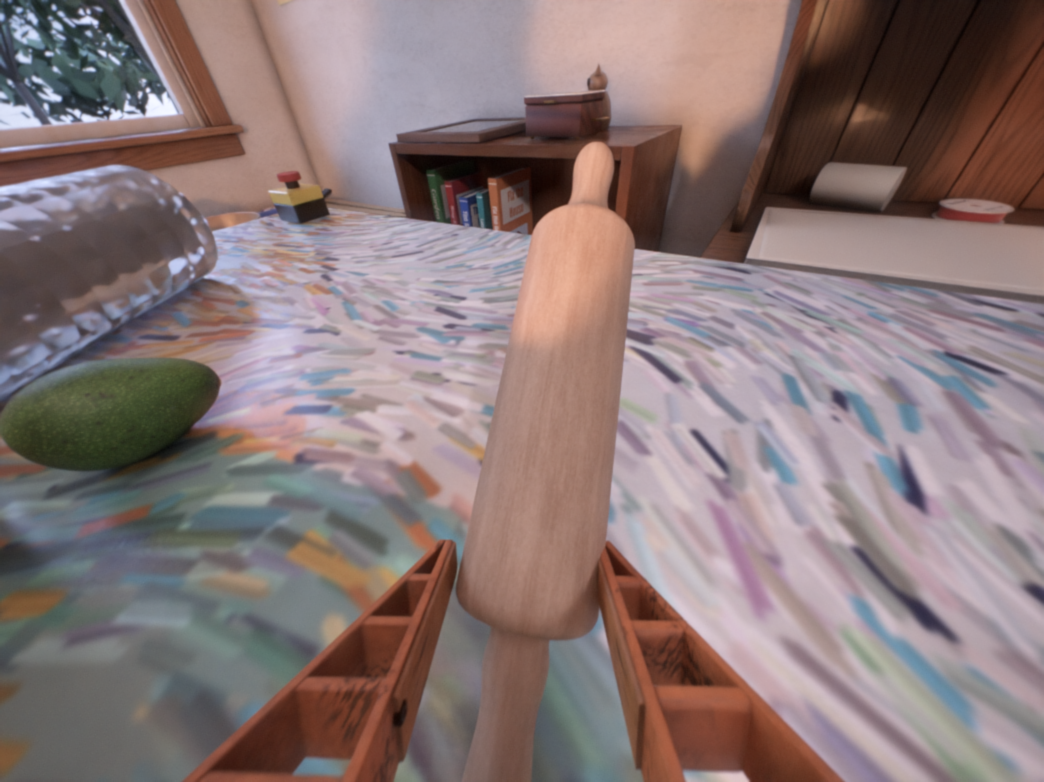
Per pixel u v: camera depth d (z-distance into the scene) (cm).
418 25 100.2
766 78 70.4
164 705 14.5
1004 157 58.9
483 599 9.0
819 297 36.2
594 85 76.3
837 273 46.8
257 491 22.3
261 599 17.4
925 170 64.1
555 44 85.7
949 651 14.3
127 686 15.1
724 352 30.2
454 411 26.7
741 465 21.6
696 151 82.7
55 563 19.4
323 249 57.2
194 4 115.9
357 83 121.7
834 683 13.8
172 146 120.7
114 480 23.6
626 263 12.9
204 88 122.5
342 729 6.4
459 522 19.8
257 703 14.4
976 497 19.1
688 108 79.2
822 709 13.3
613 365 11.4
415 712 7.0
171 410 23.3
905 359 28.1
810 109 67.4
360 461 23.6
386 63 111.8
